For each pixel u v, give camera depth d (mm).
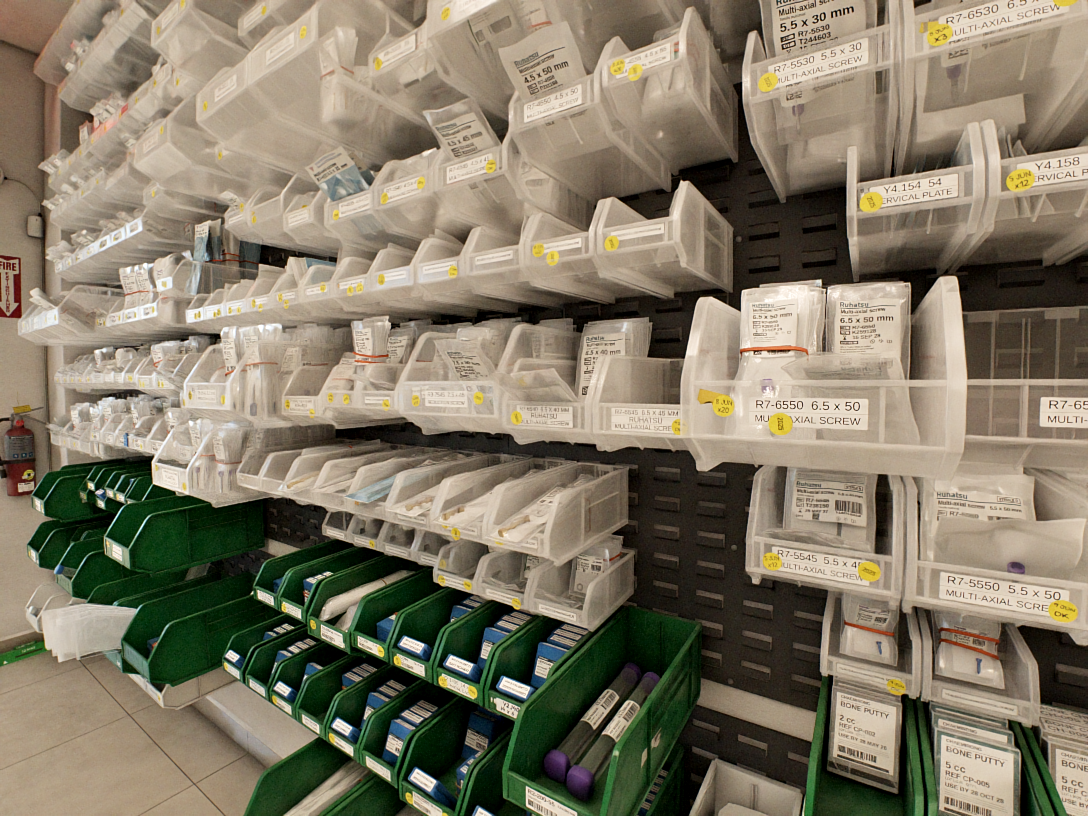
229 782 1605
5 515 2308
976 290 620
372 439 1286
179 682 1303
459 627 835
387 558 1153
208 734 1832
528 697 692
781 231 745
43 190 2394
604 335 808
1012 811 488
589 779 609
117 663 1390
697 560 838
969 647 580
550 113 640
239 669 1170
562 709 700
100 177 1607
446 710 953
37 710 1923
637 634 883
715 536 820
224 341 1075
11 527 2327
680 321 835
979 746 518
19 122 2304
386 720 960
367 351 939
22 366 2353
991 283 612
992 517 500
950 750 529
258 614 1490
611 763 544
